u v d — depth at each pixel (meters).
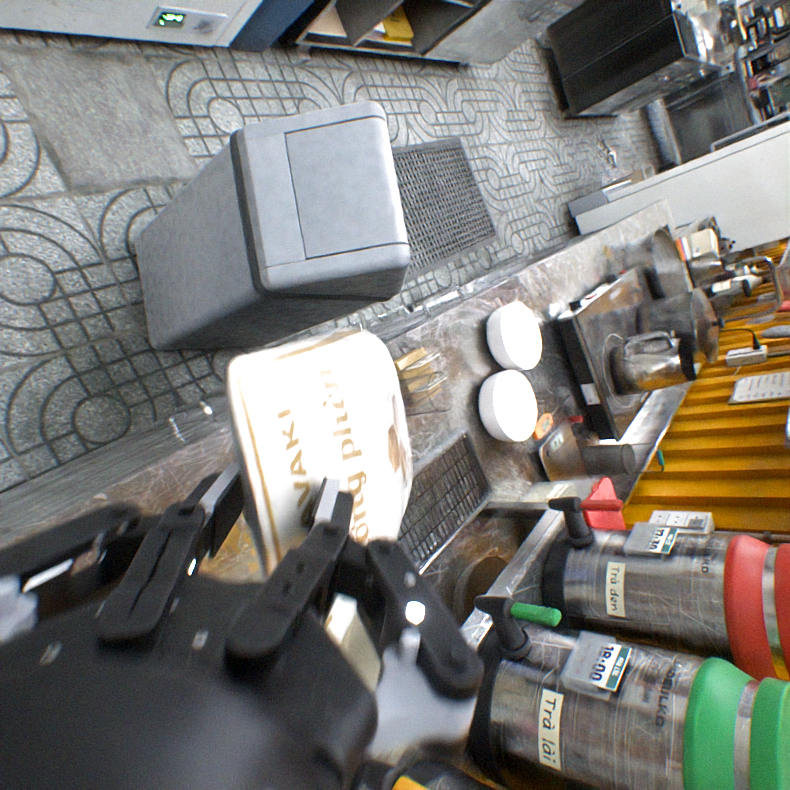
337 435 0.229
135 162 1.488
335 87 2.129
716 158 2.862
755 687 0.501
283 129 0.988
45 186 1.314
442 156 2.598
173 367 1.470
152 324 1.398
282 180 0.984
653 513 1.166
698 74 3.818
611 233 1.751
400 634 0.135
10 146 1.274
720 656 0.615
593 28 3.393
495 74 3.143
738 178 2.838
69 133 1.375
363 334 0.315
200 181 1.133
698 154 5.055
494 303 1.163
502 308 1.100
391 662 0.126
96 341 1.340
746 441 1.382
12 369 1.204
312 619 0.127
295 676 0.109
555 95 3.747
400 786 0.446
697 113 4.927
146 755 0.064
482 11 2.173
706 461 1.403
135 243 1.431
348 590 0.161
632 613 0.684
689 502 1.249
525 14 2.375
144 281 1.410
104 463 0.872
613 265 1.716
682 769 0.460
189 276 1.213
